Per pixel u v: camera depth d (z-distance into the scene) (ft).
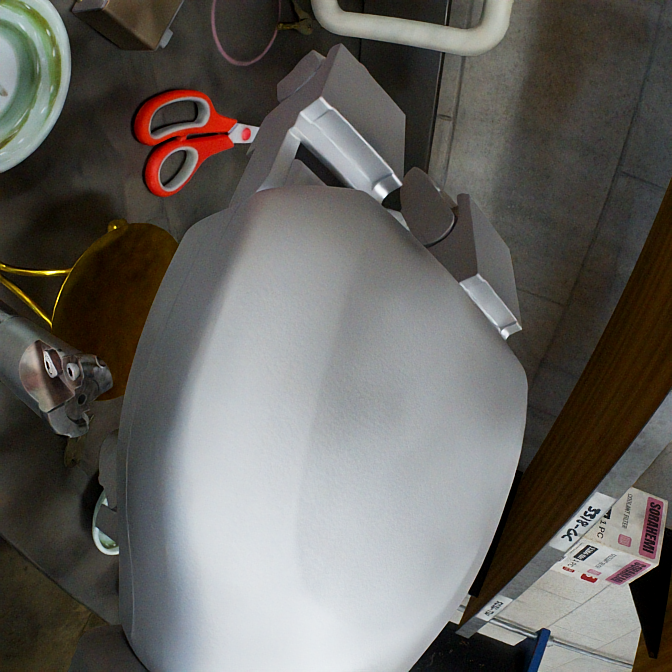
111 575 1.422
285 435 0.199
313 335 0.212
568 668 4.520
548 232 1.887
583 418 1.721
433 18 1.471
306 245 0.221
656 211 1.595
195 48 0.985
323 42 1.442
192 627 0.179
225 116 1.194
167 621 0.184
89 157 0.864
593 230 1.780
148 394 0.209
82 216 0.910
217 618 0.180
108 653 0.203
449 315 0.276
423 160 1.852
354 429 0.220
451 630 3.047
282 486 0.194
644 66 1.305
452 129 1.816
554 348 2.210
